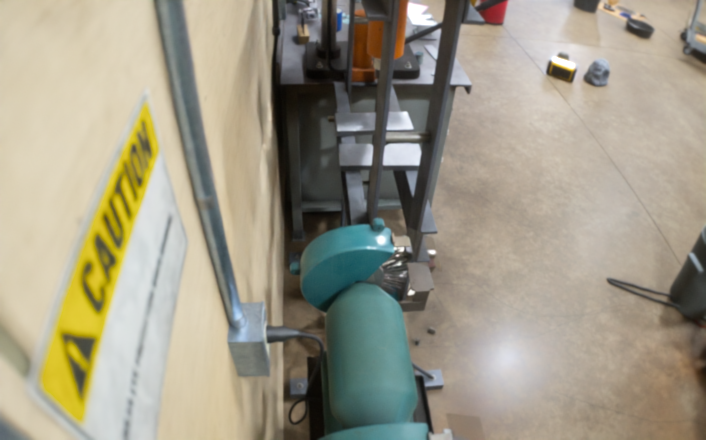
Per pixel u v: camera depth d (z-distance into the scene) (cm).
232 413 66.1
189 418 42.6
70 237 22.2
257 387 98.7
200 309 51.1
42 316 18.8
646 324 202.2
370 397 68.4
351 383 70.4
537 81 374.8
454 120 322.4
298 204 219.9
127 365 28.2
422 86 180.8
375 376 70.2
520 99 349.9
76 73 22.6
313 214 250.5
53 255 20.3
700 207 267.1
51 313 19.3
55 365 19.1
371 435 59.5
